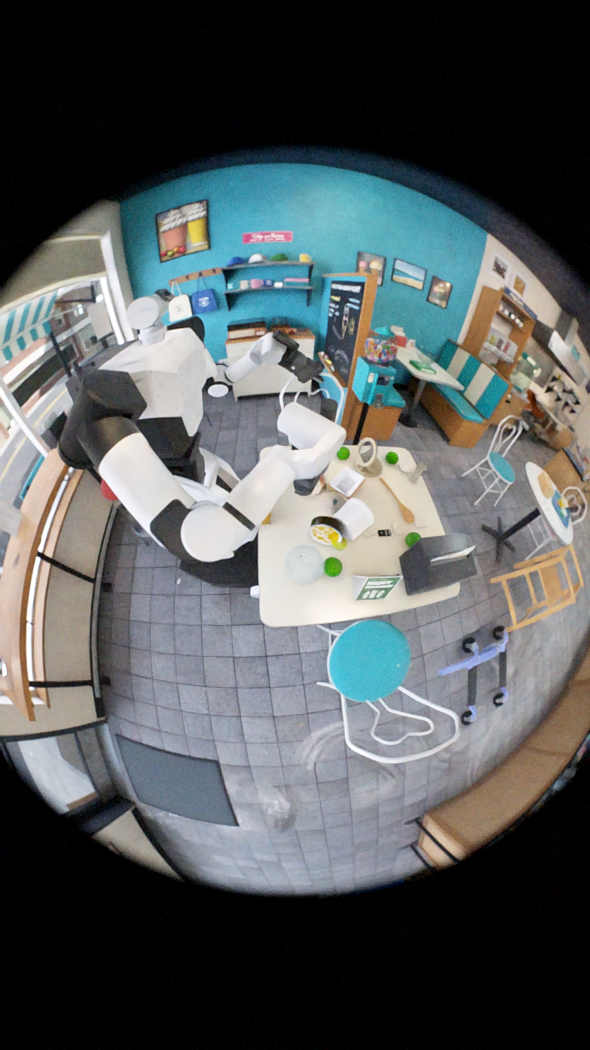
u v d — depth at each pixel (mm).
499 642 1071
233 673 1066
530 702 670
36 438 637
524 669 885
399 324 1789
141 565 1358
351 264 1132
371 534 696
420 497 787
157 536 251
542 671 800
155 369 260
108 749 544
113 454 212
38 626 531
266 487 332
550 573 839
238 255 971
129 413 248
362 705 973
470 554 511
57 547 831
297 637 1196
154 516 254
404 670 718
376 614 579
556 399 1962
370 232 694
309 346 1794
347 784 650
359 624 832
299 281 1224
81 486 1098
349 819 430
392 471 845
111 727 683
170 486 269
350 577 634
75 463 219
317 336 2017
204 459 720
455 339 1798
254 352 612
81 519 1099
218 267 1051
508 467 1394
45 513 524
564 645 839
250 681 1048
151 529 251
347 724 471
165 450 450
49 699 343
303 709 970
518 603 1210
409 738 809
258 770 720
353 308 999
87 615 1001
